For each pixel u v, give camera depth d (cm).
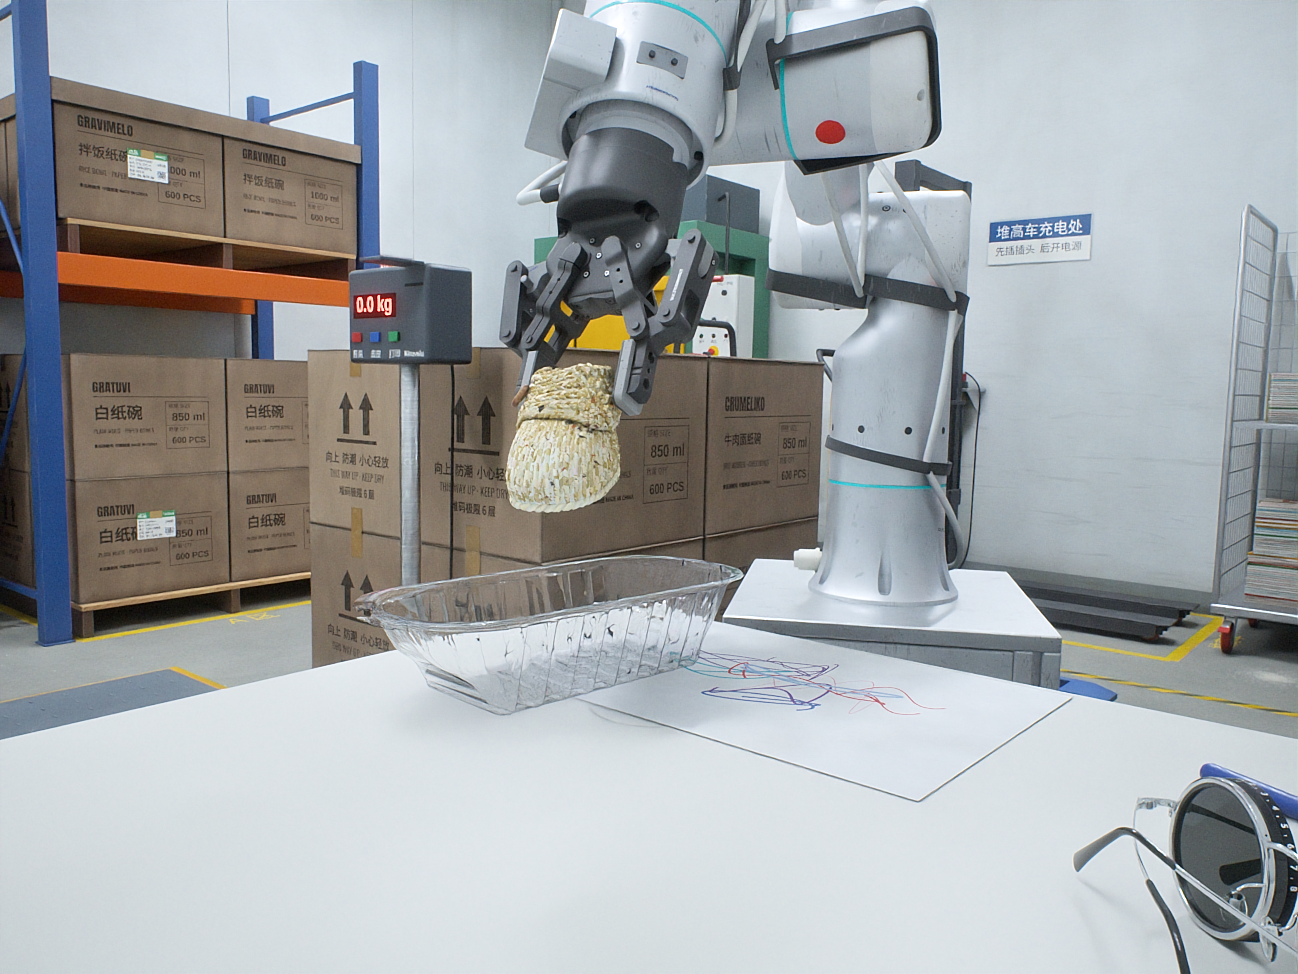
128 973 31.1
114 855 38.7
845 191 101.9
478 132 638.2
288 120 538.8
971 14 506.7
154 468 394.9
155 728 52.7
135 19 475.5
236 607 421.3
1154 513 467.4
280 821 41.9
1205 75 442.5
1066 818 43.7
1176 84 450.0
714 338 527.3
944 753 51.0
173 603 437.6
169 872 37.4
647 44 59.4
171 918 34.3
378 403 252.0
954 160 517.2
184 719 54.2
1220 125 440.1
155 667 341.0
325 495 270.1
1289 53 422.3
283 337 546.6
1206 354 449.4
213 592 429.1
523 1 658.2
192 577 410.0
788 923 34.7
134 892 36.0
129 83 475.7
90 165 366.6
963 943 33.6
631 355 55.1
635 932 33.9
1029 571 506.0
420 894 36.2
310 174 434.1
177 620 407.3
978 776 48.3
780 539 293.0
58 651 358.4
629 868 38.4
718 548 269.1
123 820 41.8
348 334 577.4
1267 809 33.0
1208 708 317.9
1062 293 487.3
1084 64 474.1
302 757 49.1
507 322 60.5
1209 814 35.2
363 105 448.4
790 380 290.1
